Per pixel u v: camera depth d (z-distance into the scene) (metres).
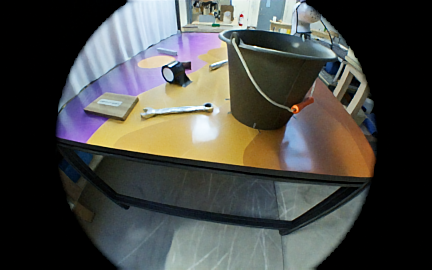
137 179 1.228
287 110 0.380
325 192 1.169
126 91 0.607
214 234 0.956
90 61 0.653
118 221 0.973
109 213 1.006
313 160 0.368
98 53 0.692
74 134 0.415
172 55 0.977
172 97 0.570
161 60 0.900
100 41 0.683
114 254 0.808
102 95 0.552
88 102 0.550
